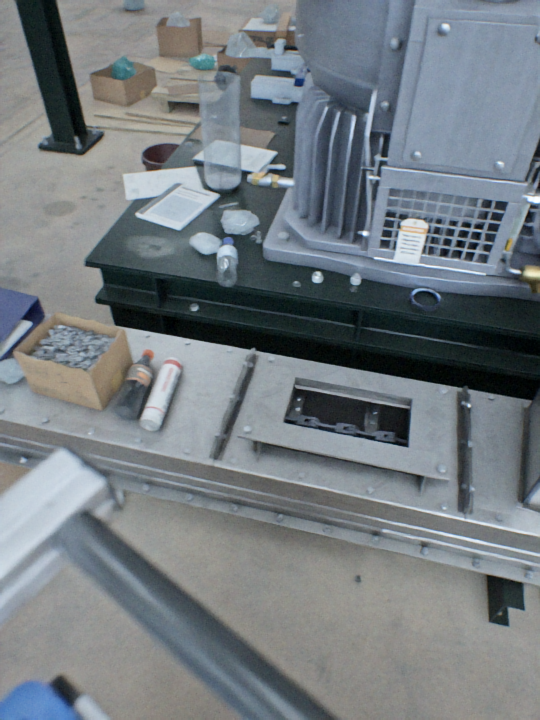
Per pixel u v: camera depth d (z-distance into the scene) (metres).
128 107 3.766
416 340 1.746
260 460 1.277
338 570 1.477
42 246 2.555
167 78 4.185
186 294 1.870
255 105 2.723
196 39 4.457
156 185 2.126
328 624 1.378
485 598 1.428
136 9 5.599
